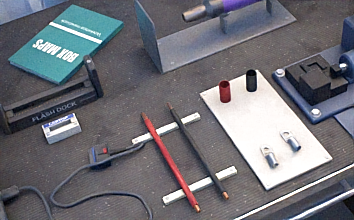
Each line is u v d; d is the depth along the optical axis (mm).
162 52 1167
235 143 980
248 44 1158
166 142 1008
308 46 1133
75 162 1001
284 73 1071
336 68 1011
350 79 1027
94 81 1068
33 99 1083
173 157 983
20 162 1017
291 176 920
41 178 986
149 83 1115
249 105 1036
